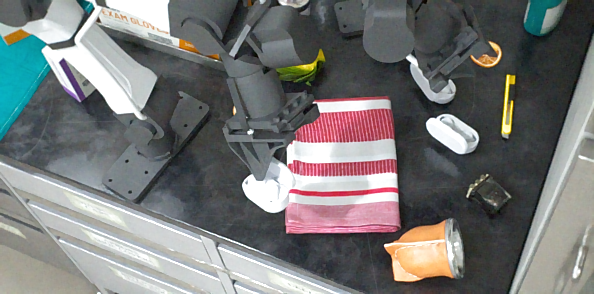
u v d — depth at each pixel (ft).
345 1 4.397
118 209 4.286
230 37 2.897
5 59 4.414
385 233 3.676
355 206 3.718
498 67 4.119
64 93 4.261
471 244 3.612
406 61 4.188
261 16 2.879
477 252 3.590
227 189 3.868
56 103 4.230
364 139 3.911
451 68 3.003
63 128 4.140
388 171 3.794
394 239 3.656
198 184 3.896
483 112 3.981
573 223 2.402
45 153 4.066
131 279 5.564
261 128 3.067
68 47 3.254
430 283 3.530
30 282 6.707
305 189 3.795
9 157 4.081
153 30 4.248
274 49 2.870
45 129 4.146
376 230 3.659
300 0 4.273
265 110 3.076
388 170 3.796
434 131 3.812
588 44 4.407
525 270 2.977
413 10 2.849
